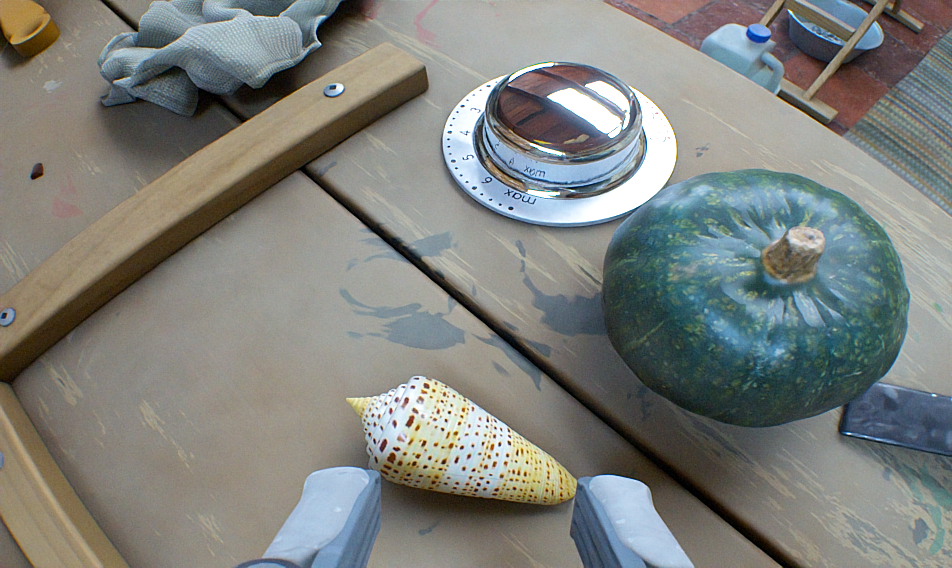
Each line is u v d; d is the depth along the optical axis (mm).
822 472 137
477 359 154
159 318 162
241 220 175
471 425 126
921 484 133
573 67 170
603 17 211
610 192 171
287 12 188
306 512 89
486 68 200
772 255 108
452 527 136
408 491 140
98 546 125
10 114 206
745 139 183
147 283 167
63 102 205
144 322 161
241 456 144
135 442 146
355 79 181
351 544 83
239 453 144
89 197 182
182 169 168
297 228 173
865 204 172
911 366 148
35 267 171
